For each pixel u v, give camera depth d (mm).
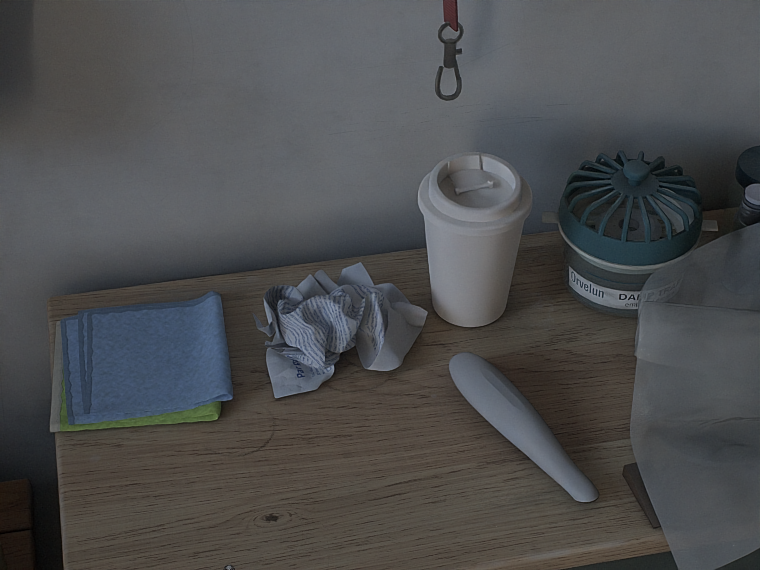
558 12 1273
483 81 1303
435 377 1254
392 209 1374
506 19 1266
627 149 1384
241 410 1226
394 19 1244
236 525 1137
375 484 1168
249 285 1339
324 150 1316
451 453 1192
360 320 1234
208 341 1264
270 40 1233
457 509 1149
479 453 1192
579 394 1240
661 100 1356
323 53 1252
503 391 1197
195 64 1234
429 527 1136
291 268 1356
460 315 1287
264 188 1329
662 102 1357
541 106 1333
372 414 1223
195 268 1372
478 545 1124
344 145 1317
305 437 1204
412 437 1204
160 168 1293
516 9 1262
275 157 1310
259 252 1375
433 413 1224
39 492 1518
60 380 1247
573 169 1387
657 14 1294
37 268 1335
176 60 1227
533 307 1319
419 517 1143
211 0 1199
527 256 1370
